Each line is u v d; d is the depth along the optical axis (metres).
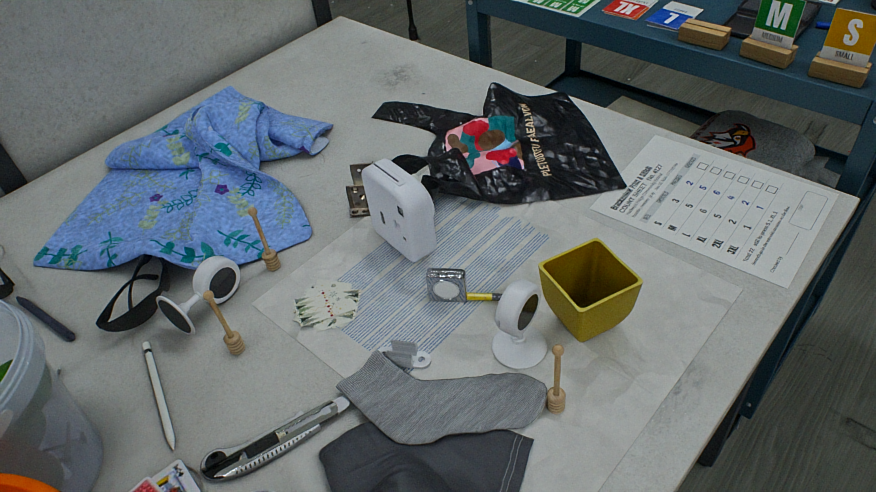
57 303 0.902
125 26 1.150
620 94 1.554
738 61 0.939
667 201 0.932
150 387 0.784
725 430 1.288
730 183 0.947
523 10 1.151
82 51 1.113
